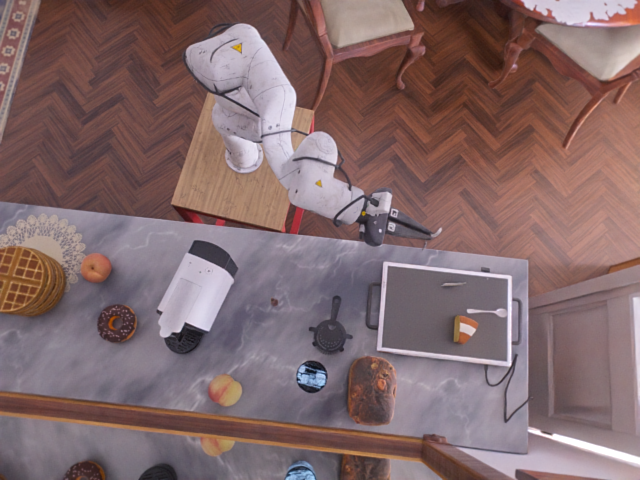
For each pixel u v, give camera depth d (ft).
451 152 8.213
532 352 7.228
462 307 4.404
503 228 7.908
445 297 4.423
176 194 5.326
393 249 4.681
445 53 8.668
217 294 4.084
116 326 4.461
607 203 8.042
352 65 8.578
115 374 4.360
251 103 4.116
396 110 8.383
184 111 8.308
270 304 4.534
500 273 4.643
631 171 8.185
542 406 6.755
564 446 5.456
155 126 8.232
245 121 4.434
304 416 4.302
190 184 5.356
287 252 4.655
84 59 8.511
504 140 8.283
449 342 4.327
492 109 8.419
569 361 6.213
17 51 8.503
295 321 4.500
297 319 4.505
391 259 4.657
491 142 8.270
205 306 3.961
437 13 8.864
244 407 4.312
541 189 8.081
